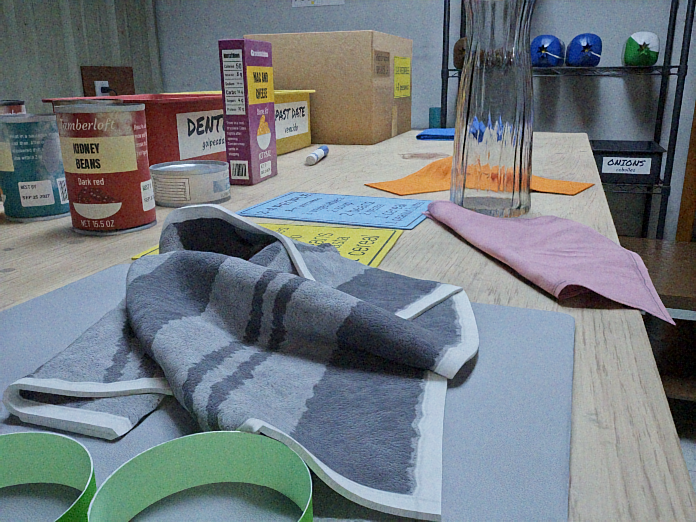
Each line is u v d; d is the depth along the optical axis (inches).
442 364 10.26
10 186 23.20
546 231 19.36
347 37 46.48
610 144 105.58
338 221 22.55
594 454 8.68
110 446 8.71
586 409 9.85
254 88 30.32
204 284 12.36
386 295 13.98
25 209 23.39
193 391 8.78
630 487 7.98
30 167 23.02
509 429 9.00
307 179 32.49
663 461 8.51
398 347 10.44
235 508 7.42
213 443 7.71
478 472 8.03
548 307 14.19
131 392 9.73
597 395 10.28
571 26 104.32
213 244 15.06
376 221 22.47
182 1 126.77
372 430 8.84
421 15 111.90
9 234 21.62
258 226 13.78
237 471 7.84
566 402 9.72
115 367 10.47
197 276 12.54
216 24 125.69
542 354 11.40
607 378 10.84
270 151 32.89
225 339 11.07
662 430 9.24
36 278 16.76
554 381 10.39
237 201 26.91
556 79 107.39
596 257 17.14
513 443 8.65
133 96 38.36
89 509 6.31
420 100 116.23
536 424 9.12
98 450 8.62
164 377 10.09
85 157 20.54
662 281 65.40
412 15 112.42
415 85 115.76
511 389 10.14
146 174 21.93
